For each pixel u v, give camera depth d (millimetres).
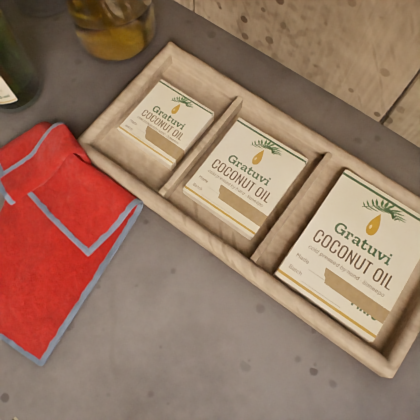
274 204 367
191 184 372
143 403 333
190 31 451
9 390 334
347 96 416
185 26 453
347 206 367
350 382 338
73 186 376
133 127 391
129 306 357
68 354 345
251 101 398
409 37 314
